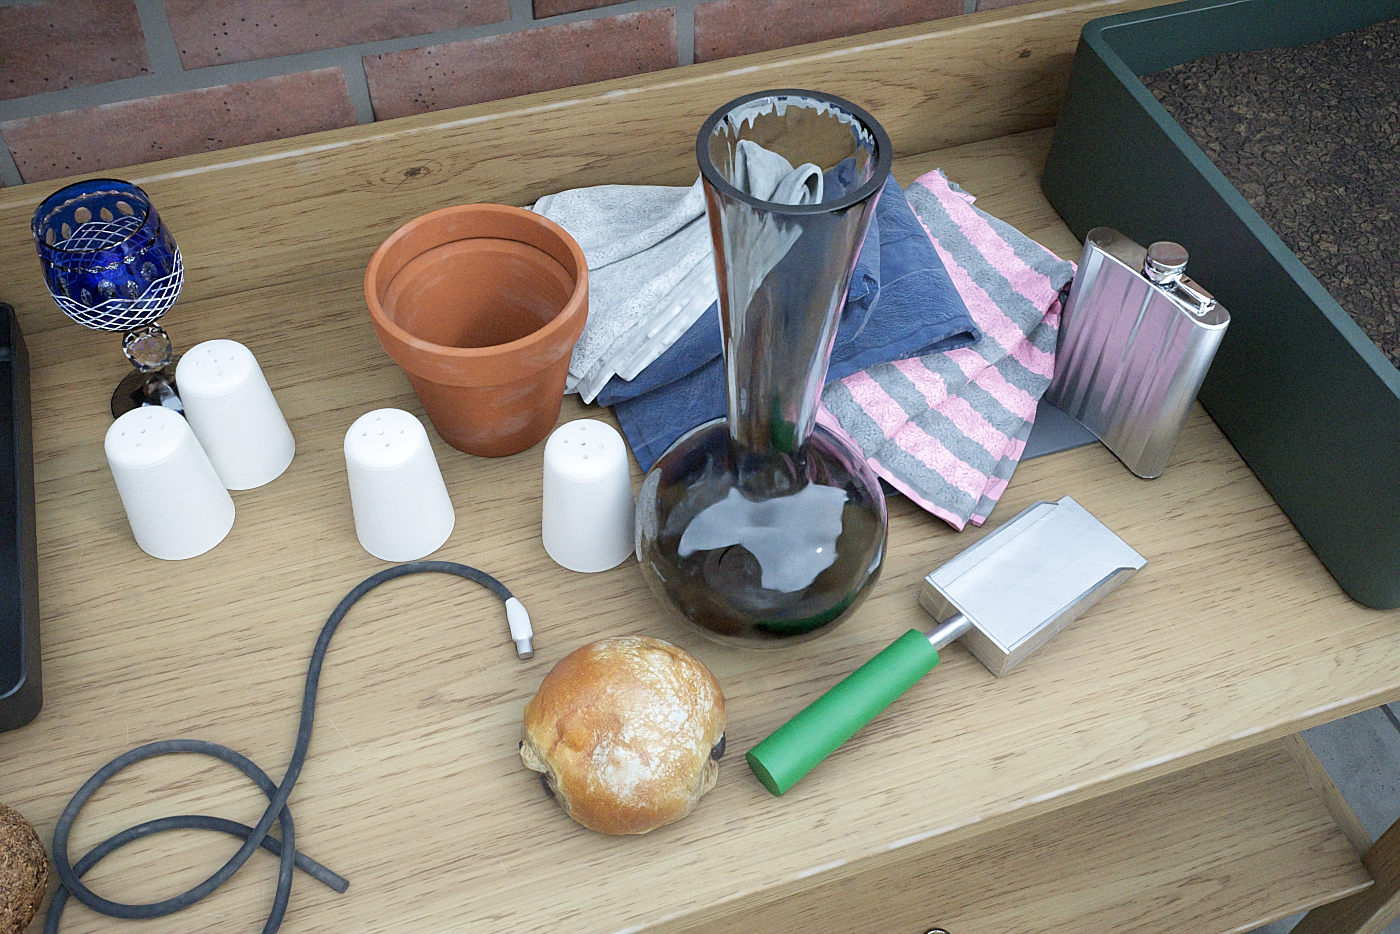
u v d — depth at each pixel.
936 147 1.019
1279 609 0.766
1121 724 0.719
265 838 0.664
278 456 0.805
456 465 0.820
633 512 0.766
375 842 0.670
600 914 0.650
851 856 0.670
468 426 0.792
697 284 0.821
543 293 0.818
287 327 0.890
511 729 0.710
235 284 0.906
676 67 0.910
